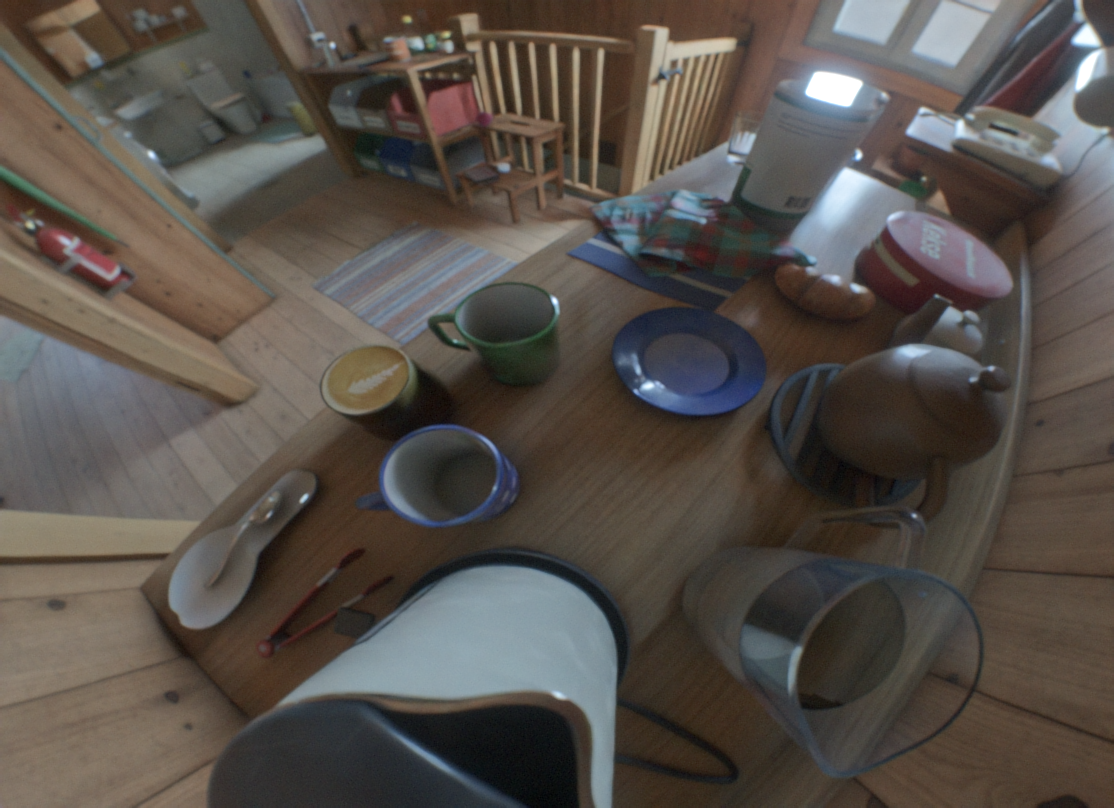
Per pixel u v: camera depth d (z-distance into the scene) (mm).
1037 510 198
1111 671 87
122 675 164
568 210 1813
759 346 344
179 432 1257
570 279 410
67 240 629
